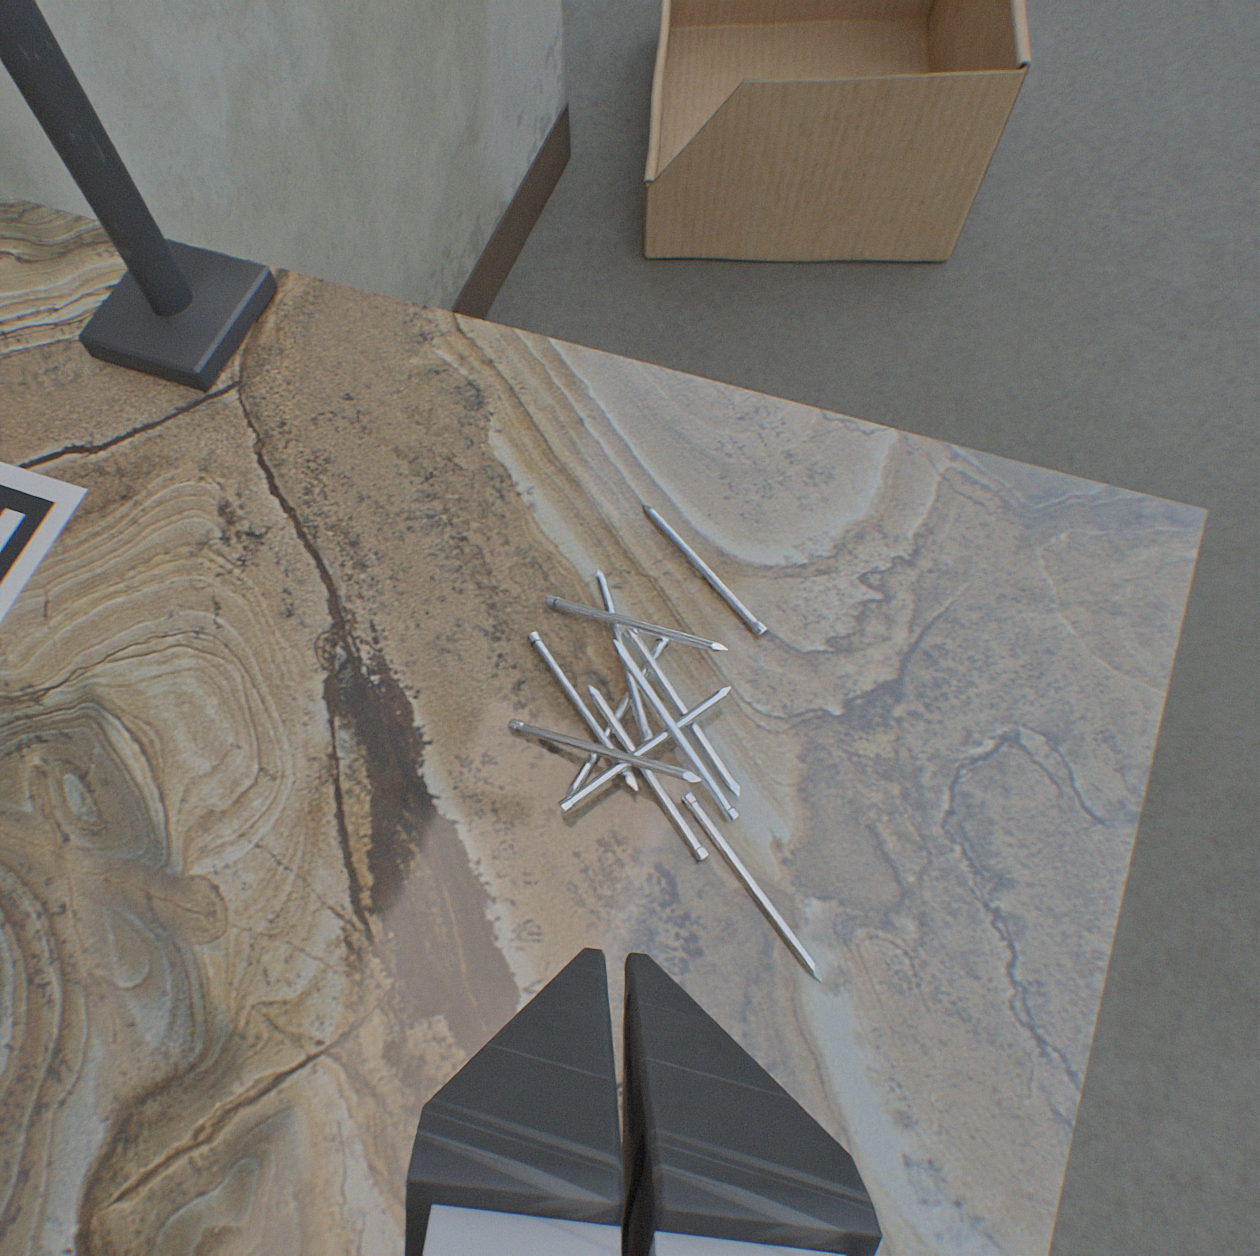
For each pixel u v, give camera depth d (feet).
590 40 5.811
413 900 0.894
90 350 1.201
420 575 1.035
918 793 0.881
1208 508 4.114
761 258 4.913
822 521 1.007
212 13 2.573
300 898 0.906
